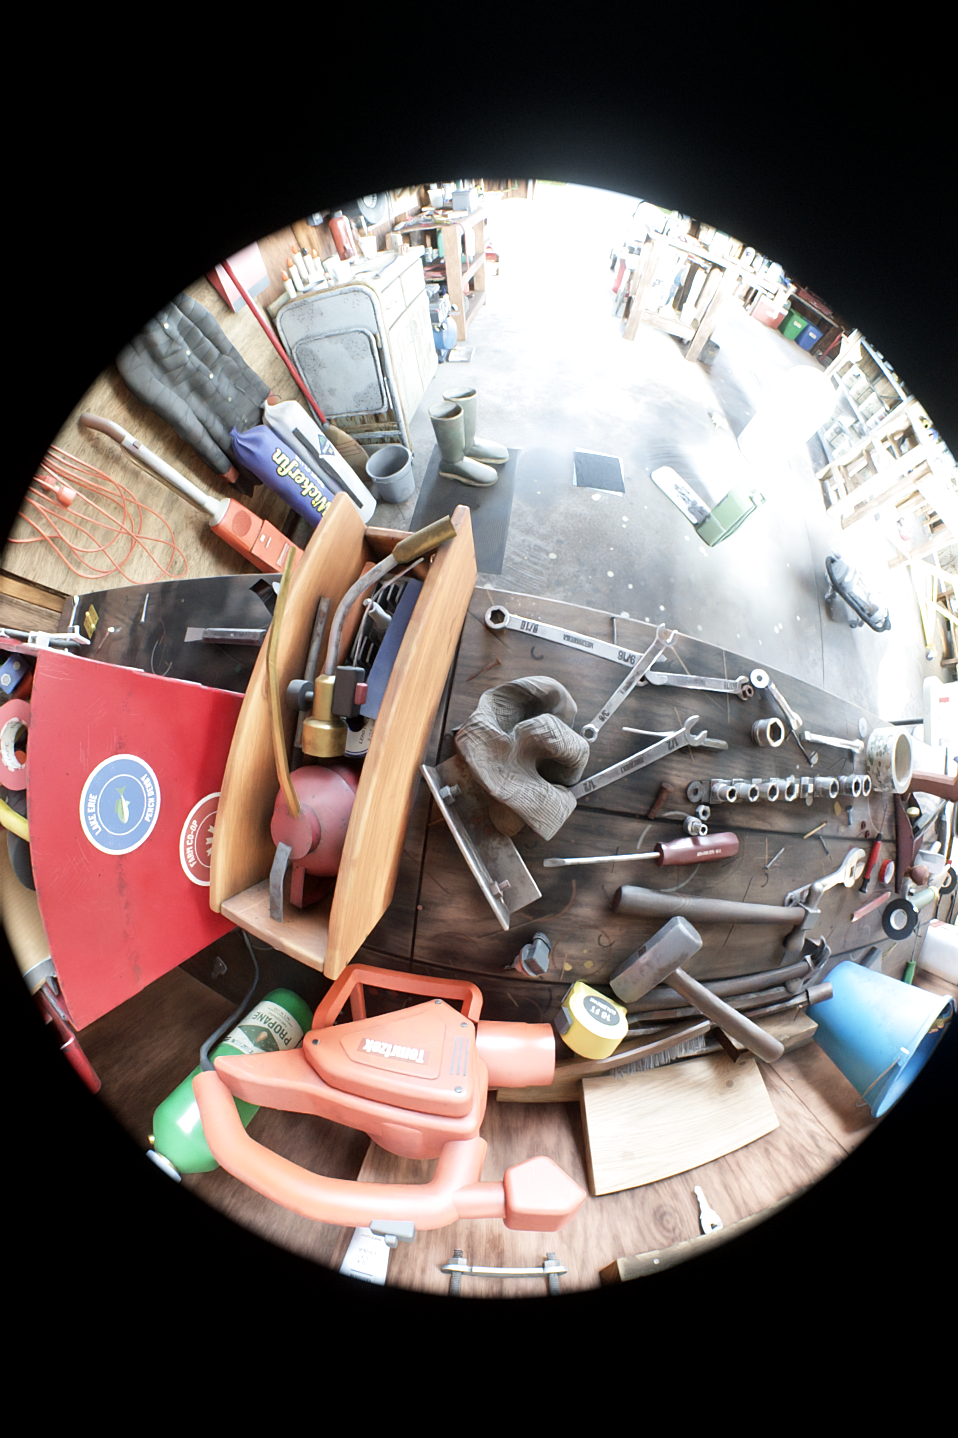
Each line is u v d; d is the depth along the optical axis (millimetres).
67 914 67
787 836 301
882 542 1298
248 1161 75
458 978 297
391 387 856
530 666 308
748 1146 156
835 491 1308
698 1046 252
